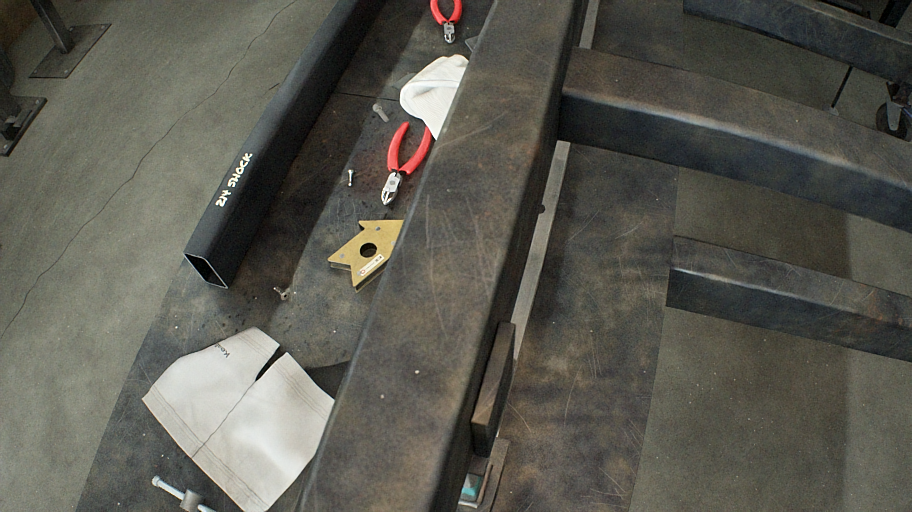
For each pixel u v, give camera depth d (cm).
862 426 143.9
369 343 24.0
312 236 74.4
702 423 152.3
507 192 27.3
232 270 71.2
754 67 222.0
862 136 33.7
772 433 147.9
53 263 197.6
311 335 67.6
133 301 186.0
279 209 77.0
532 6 34.3
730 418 151.9
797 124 34.4
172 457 60.9
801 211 184.3
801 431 146.7
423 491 20.9
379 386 23.1
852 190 34.2
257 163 71.7
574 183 75.5
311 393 63.1
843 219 181.2
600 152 77.8
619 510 55.1
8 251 203.4
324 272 71.7
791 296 65.8
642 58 87.0
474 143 28.9
